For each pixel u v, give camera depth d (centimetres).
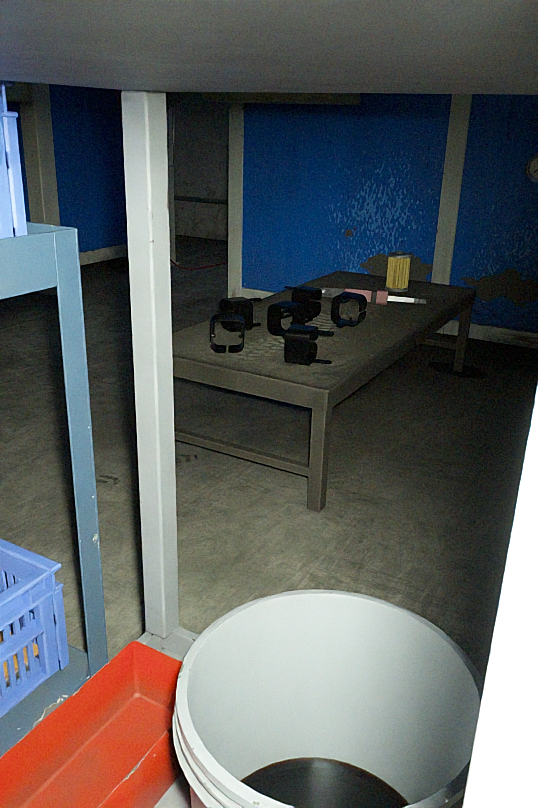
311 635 59.2
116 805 55.9
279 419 189.3
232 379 144.5
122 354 237.6
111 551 129.4
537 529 9.2
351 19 15.7
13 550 80.3
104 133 322.7
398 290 214.2
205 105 448.2
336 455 169.7
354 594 58.0
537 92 42.9
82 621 111.2
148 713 71.2
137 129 58.3
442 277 229.7
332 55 24.0
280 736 62.2
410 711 57.5
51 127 295.2
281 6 14.3
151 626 77.4
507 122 206.9
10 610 74.5
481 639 109.9
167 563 74.3
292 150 242.7
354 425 187.0
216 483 154.8
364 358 152.9
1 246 58.9
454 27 16.5
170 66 31.1
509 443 179.1
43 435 175.5
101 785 63.4
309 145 239.1
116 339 253.5
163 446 69.2
